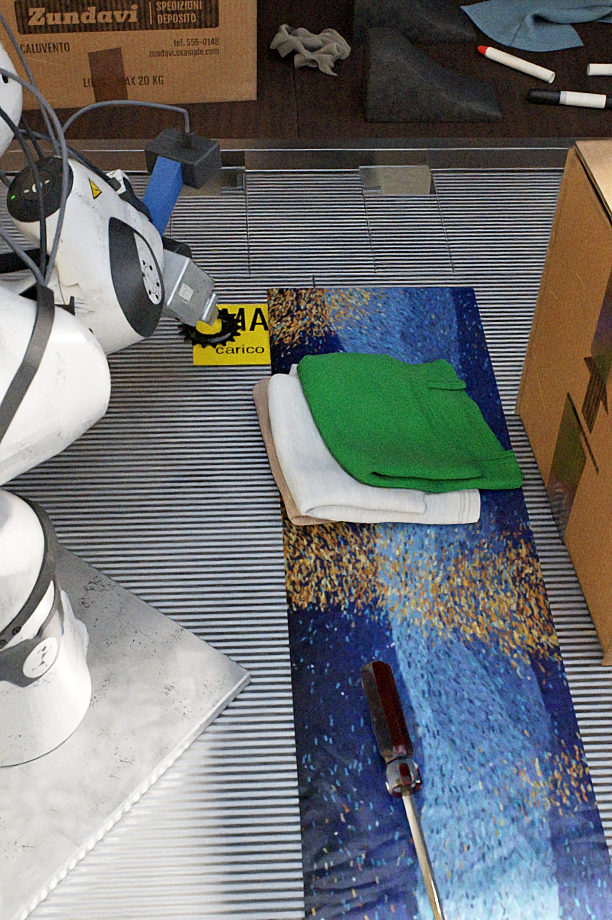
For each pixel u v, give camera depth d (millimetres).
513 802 1066
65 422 869
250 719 1118
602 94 1904
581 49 2001
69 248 1103
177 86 1824
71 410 869
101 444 1351
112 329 1118
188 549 1252
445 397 1395
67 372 862
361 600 1212
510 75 1936
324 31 1970
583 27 2053
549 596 1226
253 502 1299
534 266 1597
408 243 1623
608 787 1082
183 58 1793
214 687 1119
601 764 1098
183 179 1289
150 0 1725
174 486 1311
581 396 1188
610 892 1013
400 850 1032
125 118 1812
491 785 1077
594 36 2033
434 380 1409
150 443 1354
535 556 1258
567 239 1189
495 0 2104
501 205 1690
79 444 1350
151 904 996
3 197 1665
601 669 1168
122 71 1795
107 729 1085
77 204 1099
